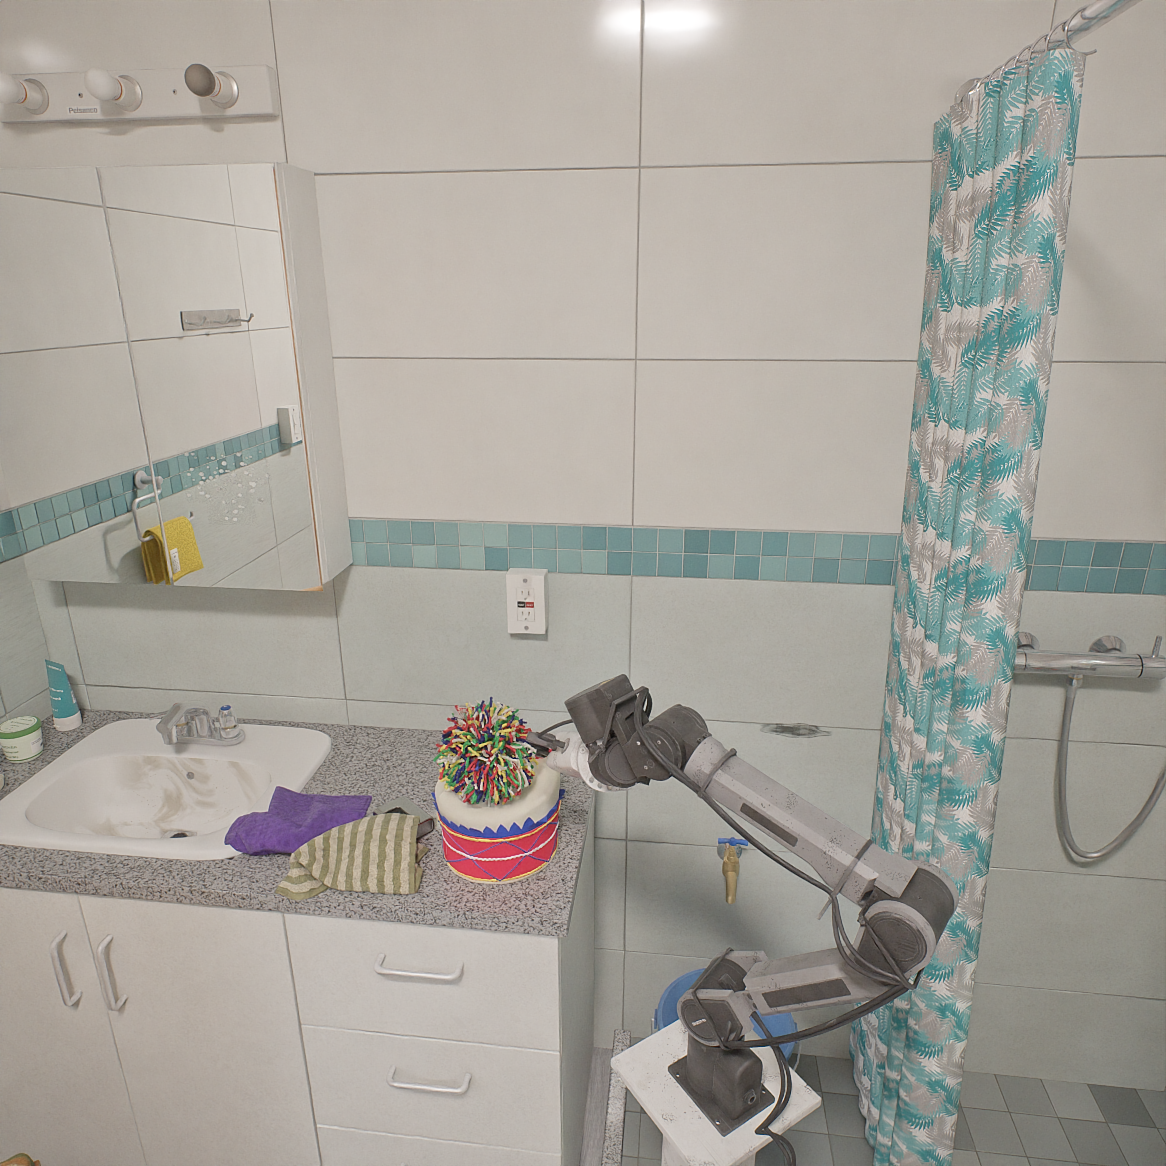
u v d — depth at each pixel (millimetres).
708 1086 941
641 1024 1960
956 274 1137
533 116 1343
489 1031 1329
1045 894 1707
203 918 1324
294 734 1710
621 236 1388
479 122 1356
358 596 1675
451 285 1448
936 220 1235
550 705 1704
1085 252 1310
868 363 1406
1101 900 1696
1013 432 1008
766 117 1303
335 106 1375
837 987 798
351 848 1322
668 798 1743
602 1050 1997
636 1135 1744
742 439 1475
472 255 1427
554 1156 1407
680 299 1409
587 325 1443
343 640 1713
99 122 1430
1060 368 1371
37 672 1785
